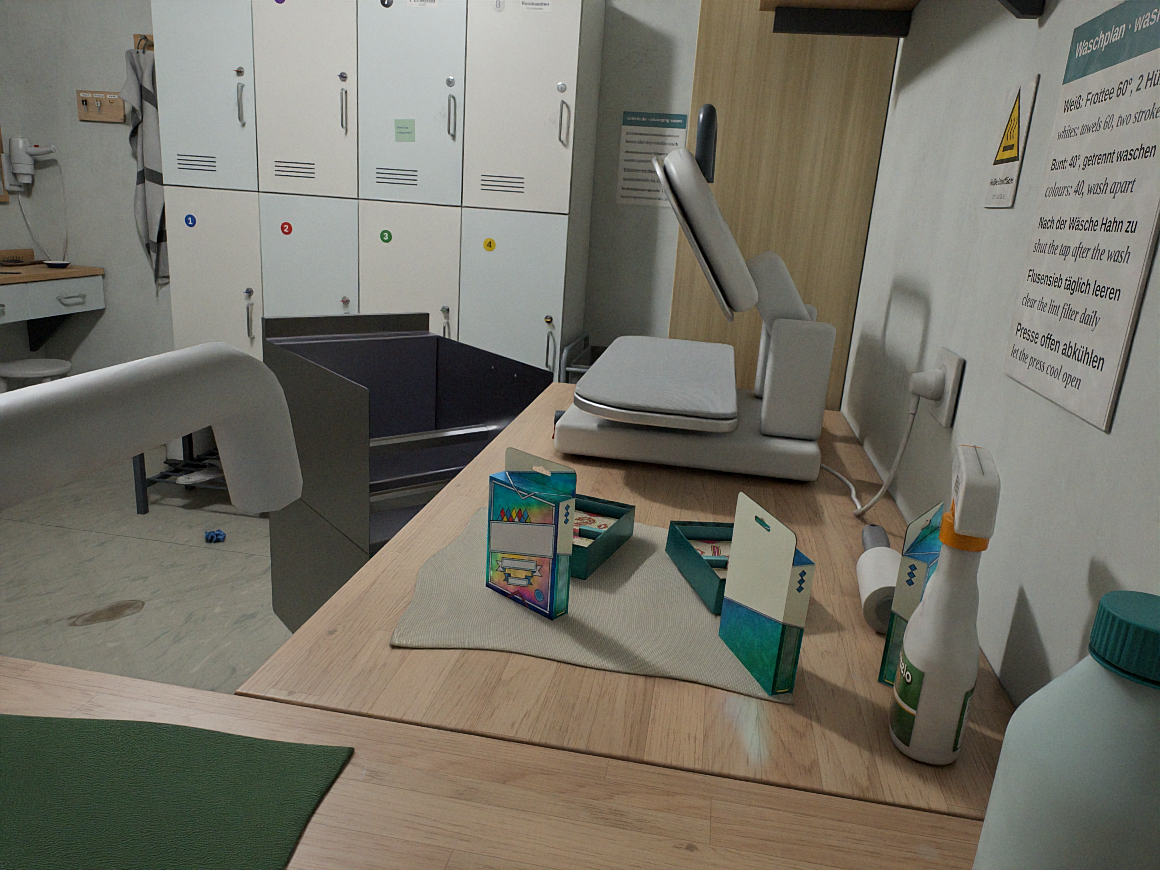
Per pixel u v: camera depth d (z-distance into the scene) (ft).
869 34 4.850
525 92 9.322
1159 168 1.798
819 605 2.759
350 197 9.980
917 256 3.990
